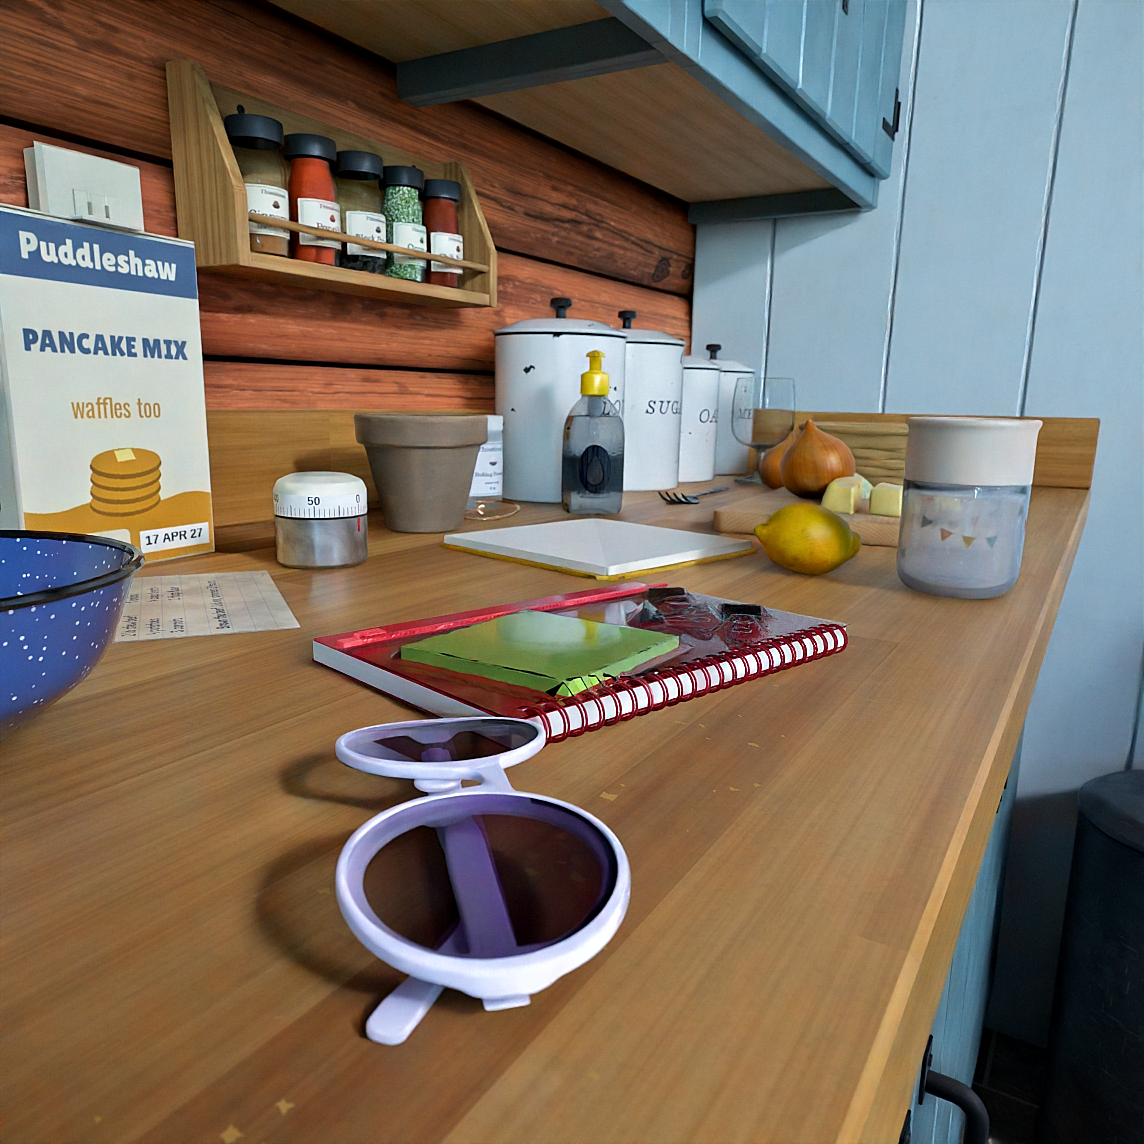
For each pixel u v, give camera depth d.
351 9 0.785
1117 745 1.365
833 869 0.234
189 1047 0.167
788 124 1.015
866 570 0.647
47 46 0.635
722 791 0.279
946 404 1.406
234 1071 0.162
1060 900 1.442
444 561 0.648
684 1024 0.175
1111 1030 1.126
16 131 0.643
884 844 0.248
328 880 0.224
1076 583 1.356
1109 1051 1.131
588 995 0.183
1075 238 1.287
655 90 0.971
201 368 0.636
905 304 1.413
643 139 1.155
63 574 0.360
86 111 0.675
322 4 0.777
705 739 0.321
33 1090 0.157
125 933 0.201
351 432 0.889
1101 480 1.318
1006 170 1.316
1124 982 1.106
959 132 1.338
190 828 0.249
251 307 0.803
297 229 0.746
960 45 1.321
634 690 0.339
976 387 1.381
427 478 0.749
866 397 1.465
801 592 0.569
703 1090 0.159
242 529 0.774
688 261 1.571
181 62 0.693
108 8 0.667
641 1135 0.149
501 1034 0.172
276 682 0.373
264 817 0.256
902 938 0.205
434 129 0.982
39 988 0.183
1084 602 1.355
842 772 0.295
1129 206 1.250
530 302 1.158
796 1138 0.150
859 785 0.285
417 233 0.883
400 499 0.757
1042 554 0.731
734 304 1.550
